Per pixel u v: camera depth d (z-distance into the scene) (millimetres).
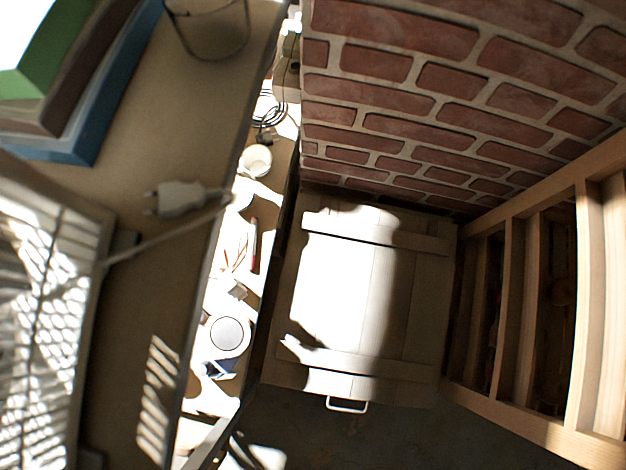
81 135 290
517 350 604
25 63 213
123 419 263
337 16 371
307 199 887
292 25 971
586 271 421
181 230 291
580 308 418
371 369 767
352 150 705
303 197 888
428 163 688
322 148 727
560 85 373
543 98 408
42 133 269
